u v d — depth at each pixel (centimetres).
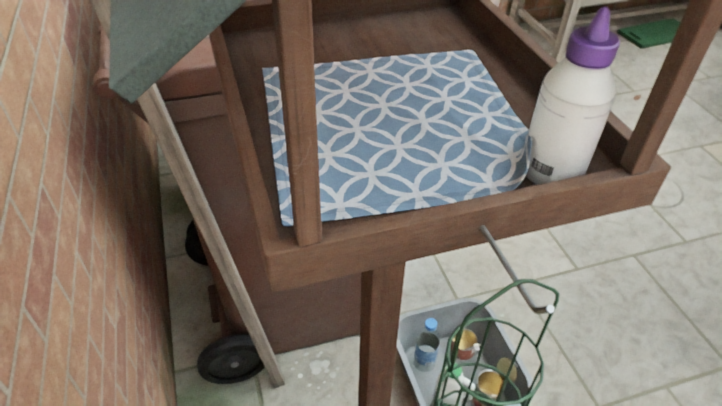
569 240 206.4
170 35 21.2
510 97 53.9
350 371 166.7
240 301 131.1
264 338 144.0
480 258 199.5
